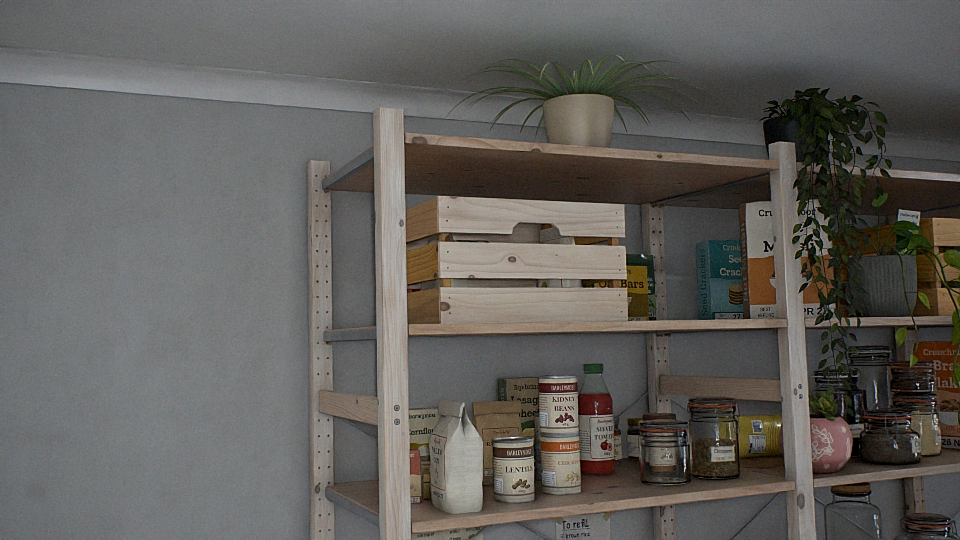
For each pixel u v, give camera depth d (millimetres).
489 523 1552
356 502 1708
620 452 2123
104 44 1731
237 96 1946
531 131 2236
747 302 2040
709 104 2288
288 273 1965
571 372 2225
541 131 2248
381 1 1549
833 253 1845
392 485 1487
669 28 1719
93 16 1586
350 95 2039
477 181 1933
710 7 1615
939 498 2689
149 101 1878
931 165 2793
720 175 1933
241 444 1895
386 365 1500
